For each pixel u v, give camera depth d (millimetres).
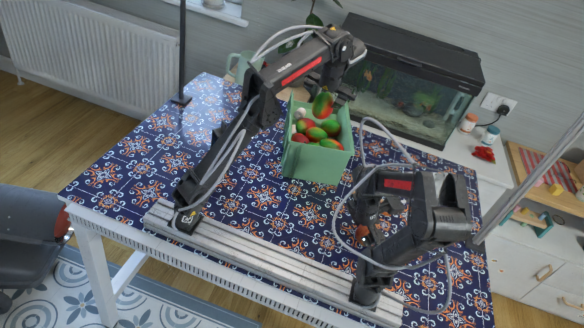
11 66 2621
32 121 2350
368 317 900
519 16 1567
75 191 1016
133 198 1039
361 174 940
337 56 904
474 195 1363
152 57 2090
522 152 1821
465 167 1485
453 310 981
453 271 1079
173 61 2065
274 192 1168
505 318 1981
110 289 1383
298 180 1231
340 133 1342
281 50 1712
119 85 2288
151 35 1994
